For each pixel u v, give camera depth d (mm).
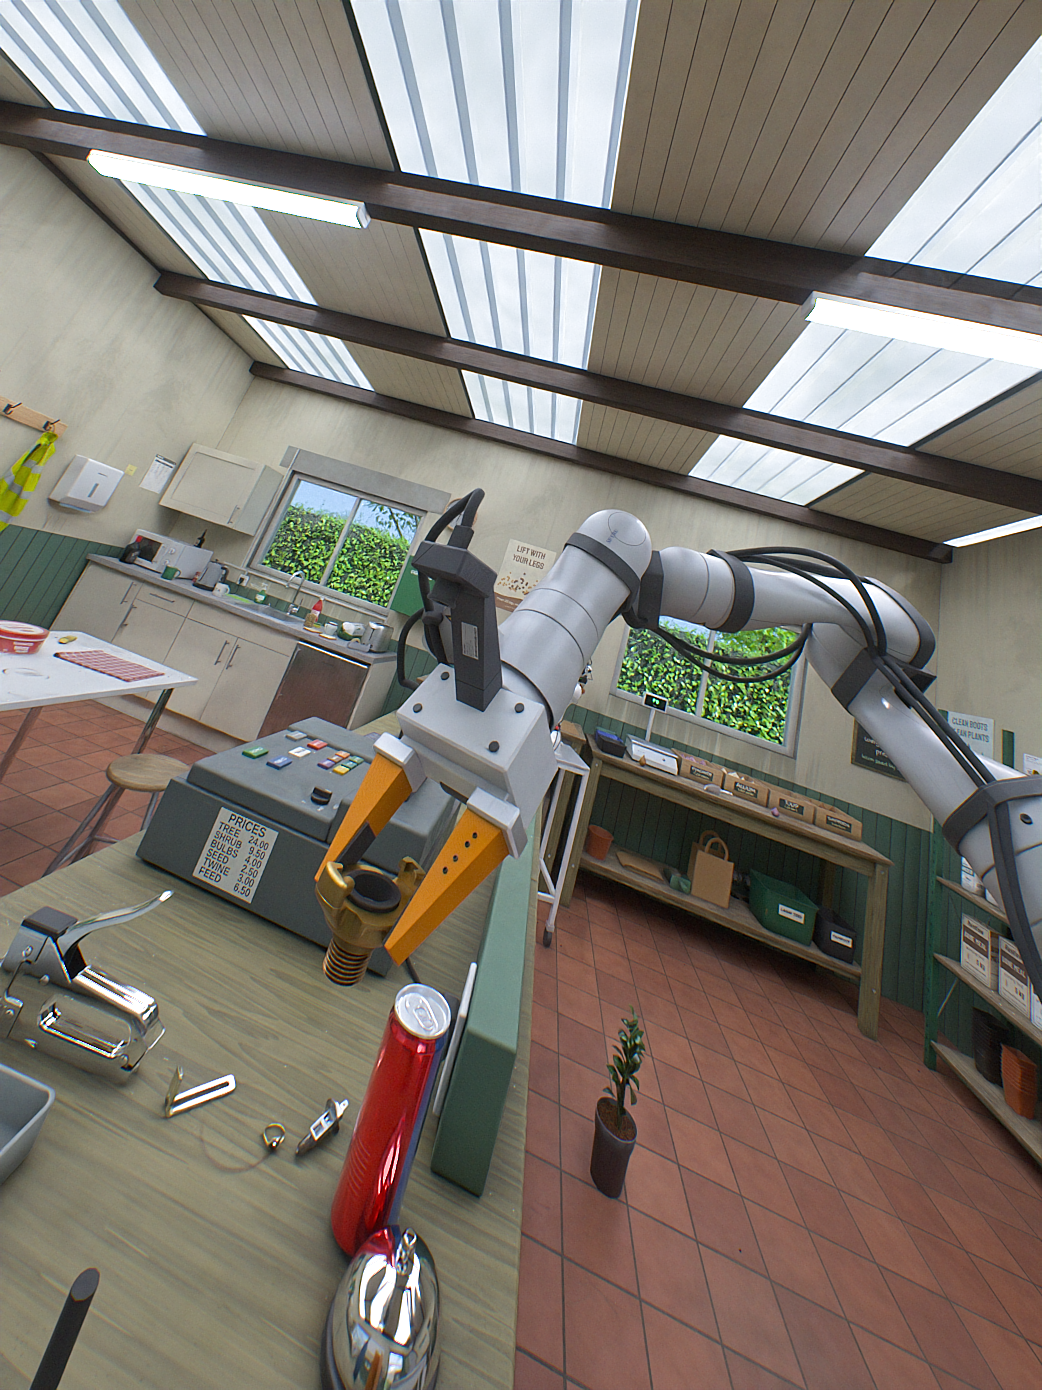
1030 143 1363
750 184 1653
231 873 675
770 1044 2155
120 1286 316
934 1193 1683
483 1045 461
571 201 1977
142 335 3519
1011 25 1130
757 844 3201
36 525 3177
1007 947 2273
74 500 3256
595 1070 1717
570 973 2178
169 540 3777
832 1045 2292
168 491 4024
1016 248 1598
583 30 1418
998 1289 1433
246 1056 480
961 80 1245
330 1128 434
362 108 1850
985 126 1330
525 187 2012
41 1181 350
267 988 561
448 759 278
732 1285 1223
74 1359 284
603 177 1820
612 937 2569
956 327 1650
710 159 1619
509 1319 360
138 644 3342
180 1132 404
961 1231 1576
